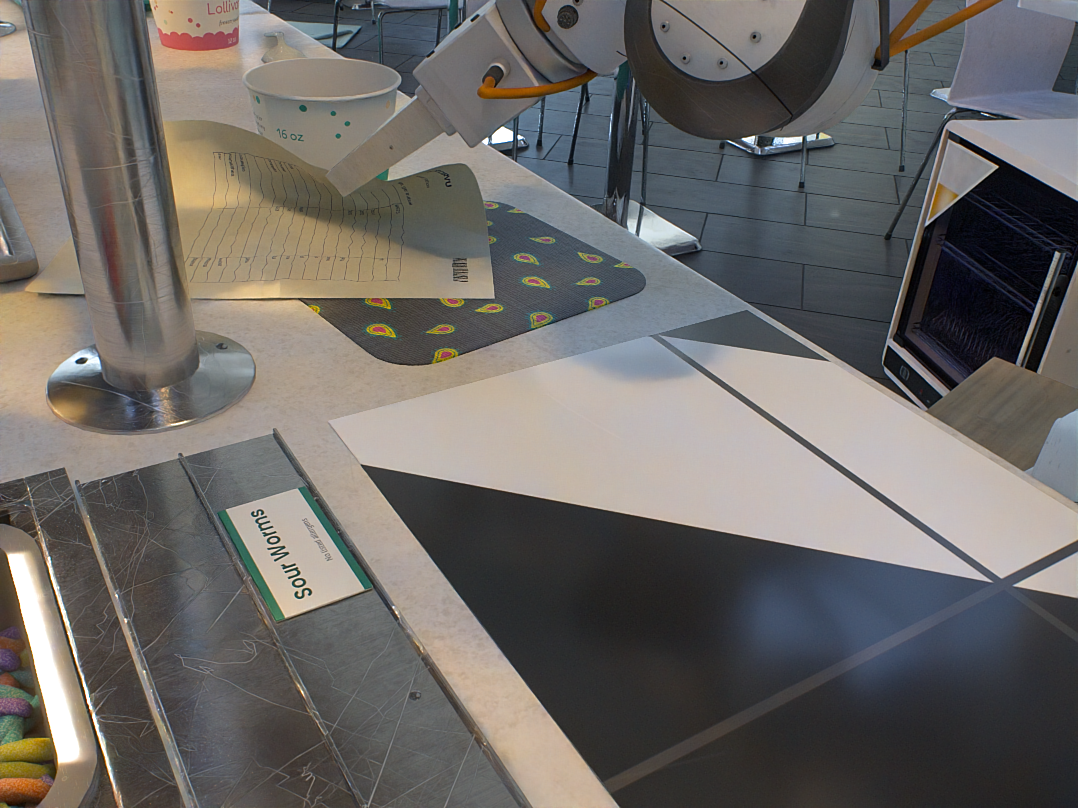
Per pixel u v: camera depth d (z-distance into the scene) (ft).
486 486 1.501
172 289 1.584
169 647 1.201
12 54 3.442
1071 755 1.131
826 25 1.363
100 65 1.363
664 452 1.600
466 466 1.542
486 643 1.237
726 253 9.549
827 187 11.250
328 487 1.486
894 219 9.883
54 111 1.400
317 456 1.551
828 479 1.559
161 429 1.581
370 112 2.380
